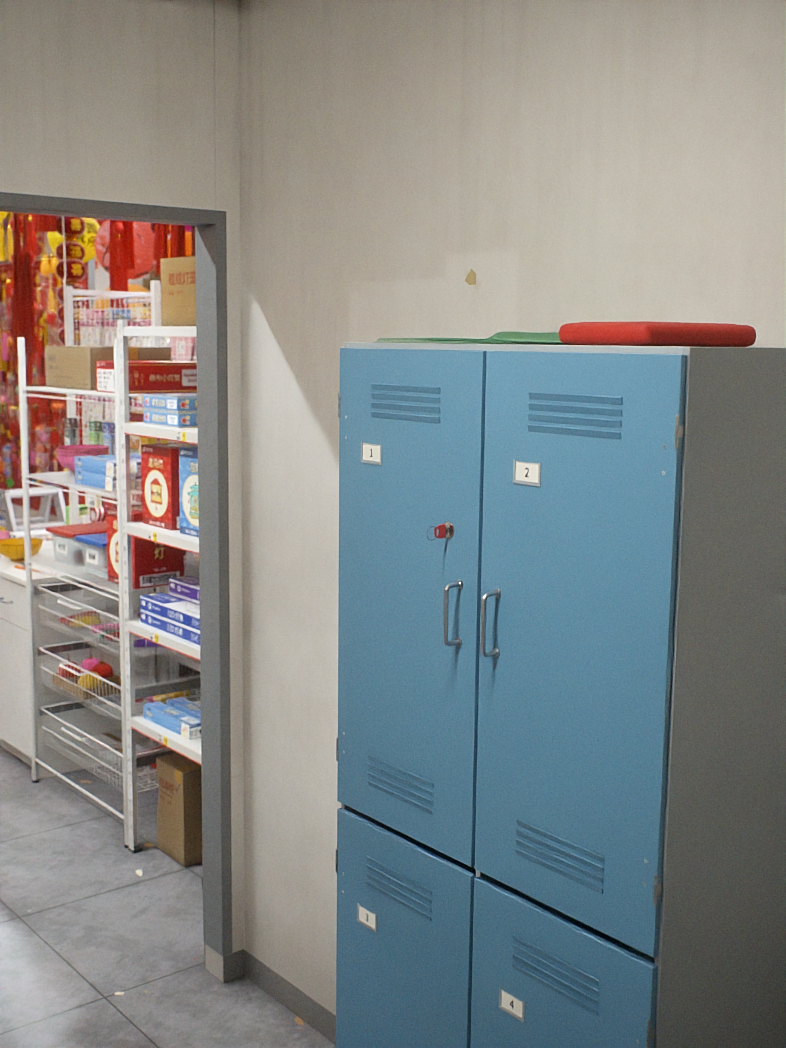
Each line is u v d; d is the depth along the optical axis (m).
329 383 2.957
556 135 2.326
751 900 1.868
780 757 1.869
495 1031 2.013
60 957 3.608
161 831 4.348
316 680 3.108
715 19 2.032
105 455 4.566
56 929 3.778
